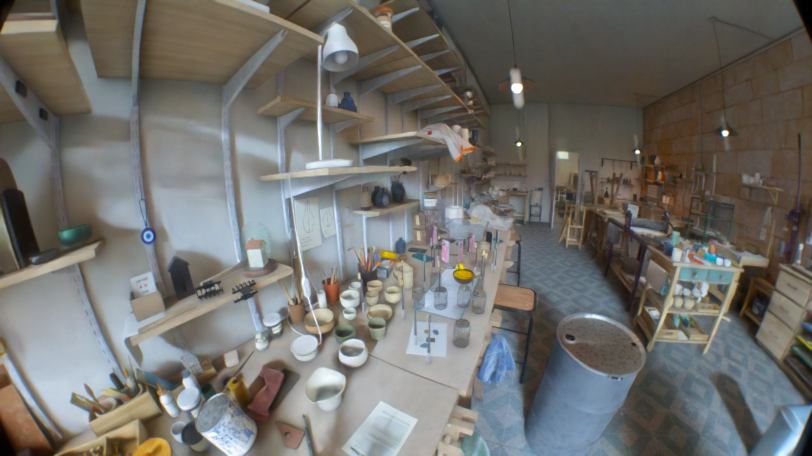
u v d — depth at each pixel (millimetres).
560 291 2549
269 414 479
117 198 353
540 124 5720
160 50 290
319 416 501
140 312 357
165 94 433
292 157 933
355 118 1023
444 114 2129
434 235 1972
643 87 2956
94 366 248
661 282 1217
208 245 636
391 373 670
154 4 171
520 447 930
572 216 6985
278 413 488
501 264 1473
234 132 680
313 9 546
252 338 783
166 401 355
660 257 1343
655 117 3469
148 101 390
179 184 529
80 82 147
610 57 2438
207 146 598
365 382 632
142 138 399
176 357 504
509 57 3307
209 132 596
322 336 842
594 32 1999
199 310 464
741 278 1133
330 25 620
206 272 630
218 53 407
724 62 1020
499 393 1341
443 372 664
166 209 497
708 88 1563
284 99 654
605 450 722
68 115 183
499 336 985
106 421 197
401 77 1211
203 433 287
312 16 581
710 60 1198
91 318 264
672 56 1656
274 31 397
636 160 4441
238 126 690
